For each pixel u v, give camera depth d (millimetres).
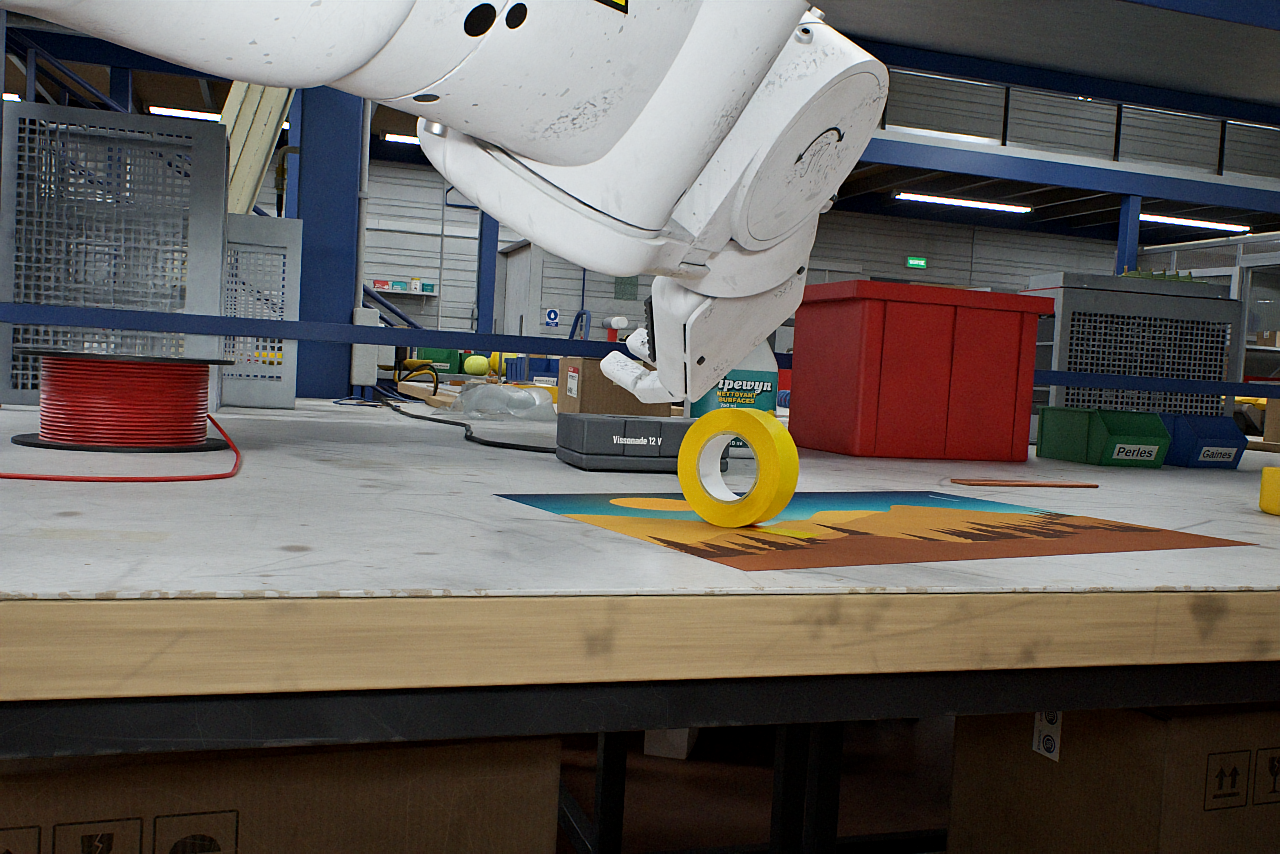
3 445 940
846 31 1636
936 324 1442
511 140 284
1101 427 1520
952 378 1451
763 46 309
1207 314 2255
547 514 697
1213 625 571
